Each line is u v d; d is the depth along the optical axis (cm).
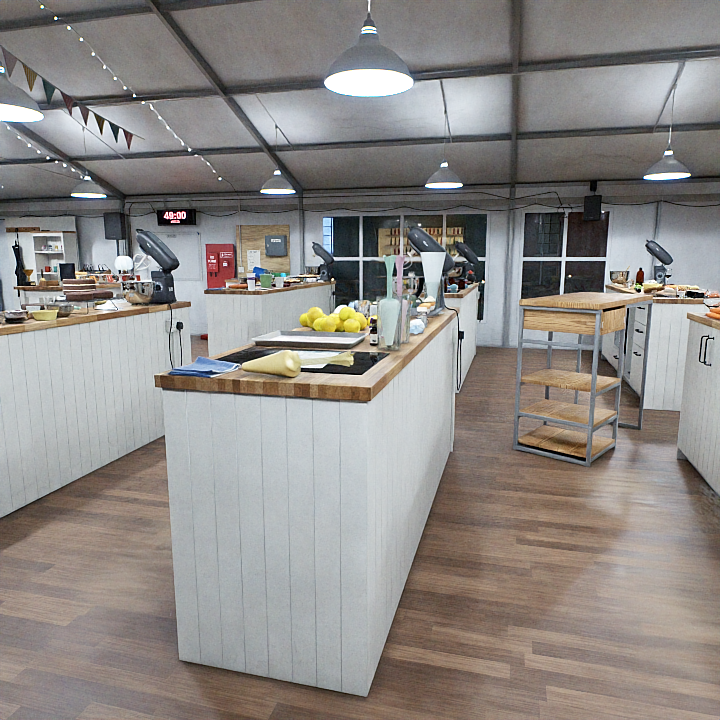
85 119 623.0
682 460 358.4
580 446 364.9
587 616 203.0
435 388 286.4
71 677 173.7
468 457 363.9
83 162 814.1
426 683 171.2
